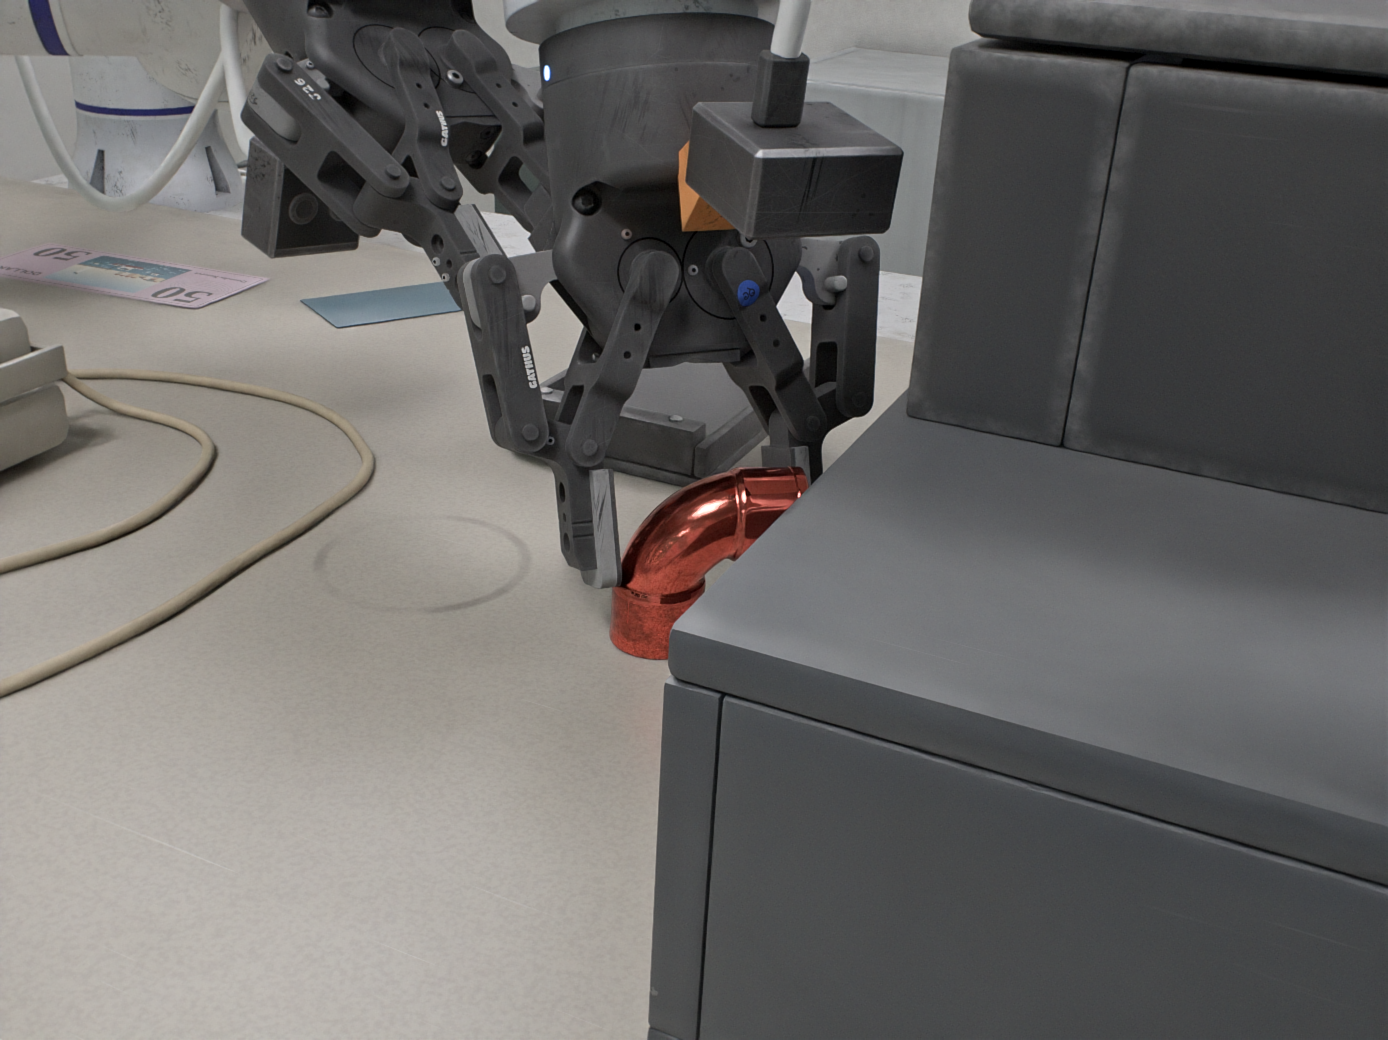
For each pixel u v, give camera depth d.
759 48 0.411
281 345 0.694
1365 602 0.273
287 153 0.446
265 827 0.357
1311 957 0.222
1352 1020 0.223
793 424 0.450
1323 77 0.377
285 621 0.451
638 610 0.434
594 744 0.398
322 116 0.435
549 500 0.545
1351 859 0.213
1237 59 0.293
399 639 0.445
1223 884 0.224
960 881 0.245
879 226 0.358
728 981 0.279
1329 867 0.216
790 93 0.347
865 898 0.256
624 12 0.402
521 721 0.406
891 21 2.414
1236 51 0.292
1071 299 0.323
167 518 0.514
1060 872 0.236
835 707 0.243
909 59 2.340
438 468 0.567
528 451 0.416
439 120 0.457
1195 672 0.246
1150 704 0.235
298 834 0.355
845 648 0.247
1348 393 0.305
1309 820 0.213
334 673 0.425
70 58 1.575
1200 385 0.318
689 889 0.274
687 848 0.270
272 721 0.400
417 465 0.569
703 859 0.270
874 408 0.655
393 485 0.550
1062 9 0.303
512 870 0.347
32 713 0.398
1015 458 0.331
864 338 0.457
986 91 0.314
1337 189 0.291
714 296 0.436
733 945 0.275
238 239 0.870
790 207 0.344
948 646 0.250
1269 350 0.309
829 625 0.254
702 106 0.362
